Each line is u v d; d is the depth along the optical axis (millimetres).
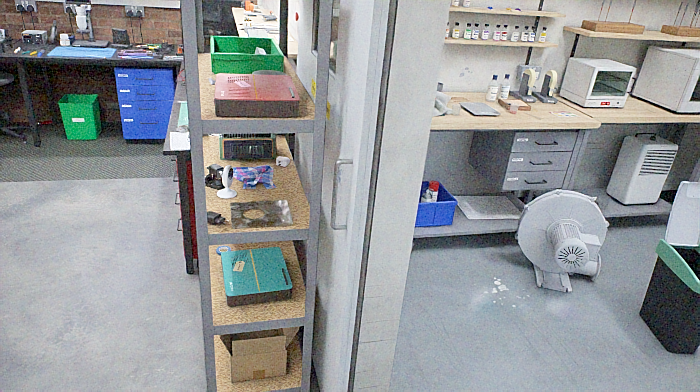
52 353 2179
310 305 1817
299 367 2093
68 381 2054
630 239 3525
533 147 2921
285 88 1574
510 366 2334
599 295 2895
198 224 1557
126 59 3914
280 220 1701
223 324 1771
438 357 2348
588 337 2561
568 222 2845
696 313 2373
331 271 1784
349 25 1411
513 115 2854
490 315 2653
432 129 2627
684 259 2627
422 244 3236
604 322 2679
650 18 3333
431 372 2261
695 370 2411
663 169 3518
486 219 3255
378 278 1642
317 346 2123
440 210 3076
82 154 4040
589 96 3080
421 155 1466
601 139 3703
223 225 1642
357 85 1357
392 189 1495
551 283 2936
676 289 2448
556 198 2819
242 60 1873
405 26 1278
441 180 3521
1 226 3024
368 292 1659
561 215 2855
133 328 2353
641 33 3140
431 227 3101
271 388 1984
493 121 2718
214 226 1631
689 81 3060
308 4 2003
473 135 3315
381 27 1224
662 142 3477
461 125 2659
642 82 3397
